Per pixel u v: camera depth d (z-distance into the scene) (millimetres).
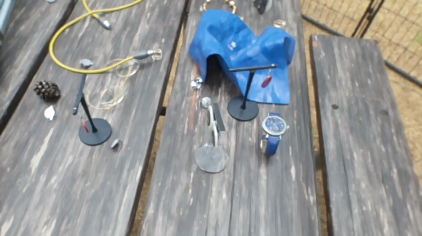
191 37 586
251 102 492
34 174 430
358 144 827
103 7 640
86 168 435
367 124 863
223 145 453
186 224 390
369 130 852
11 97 509
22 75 535
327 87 940
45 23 613
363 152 814
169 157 443
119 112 489
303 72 535
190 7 645
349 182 767
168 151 449
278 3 644
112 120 480
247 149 450
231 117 481
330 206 736
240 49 559
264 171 431
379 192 751
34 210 401
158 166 436
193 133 465
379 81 953
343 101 910
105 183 422
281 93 497
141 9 635
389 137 839
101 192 415
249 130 468
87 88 517
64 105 497
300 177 425
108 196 412
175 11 630
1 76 534
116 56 559
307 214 396
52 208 403
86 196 412
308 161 439
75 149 452
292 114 485
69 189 417
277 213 398
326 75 968
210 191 415
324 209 1193
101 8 638
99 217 396
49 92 482
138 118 482
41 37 590
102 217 396
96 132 463
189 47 546
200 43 499
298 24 606
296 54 560
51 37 601
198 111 488
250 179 424
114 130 470
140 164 438
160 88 516
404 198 743
